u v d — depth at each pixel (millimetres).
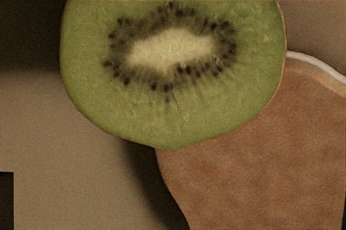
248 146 285
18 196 340
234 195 299
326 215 294
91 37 241
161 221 333
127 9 237
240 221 305
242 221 305
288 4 261
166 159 297
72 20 240
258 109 241
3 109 313
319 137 275
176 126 246
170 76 241
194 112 244
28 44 291
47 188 334
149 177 319
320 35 266
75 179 328
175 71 241
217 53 238
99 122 249
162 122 246
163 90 243
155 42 239
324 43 268
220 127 244
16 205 344
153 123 247
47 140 318
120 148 313
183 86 242
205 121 244
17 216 348
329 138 274
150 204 328
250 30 234
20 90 305
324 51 269
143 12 237
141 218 334
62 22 241
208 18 235
